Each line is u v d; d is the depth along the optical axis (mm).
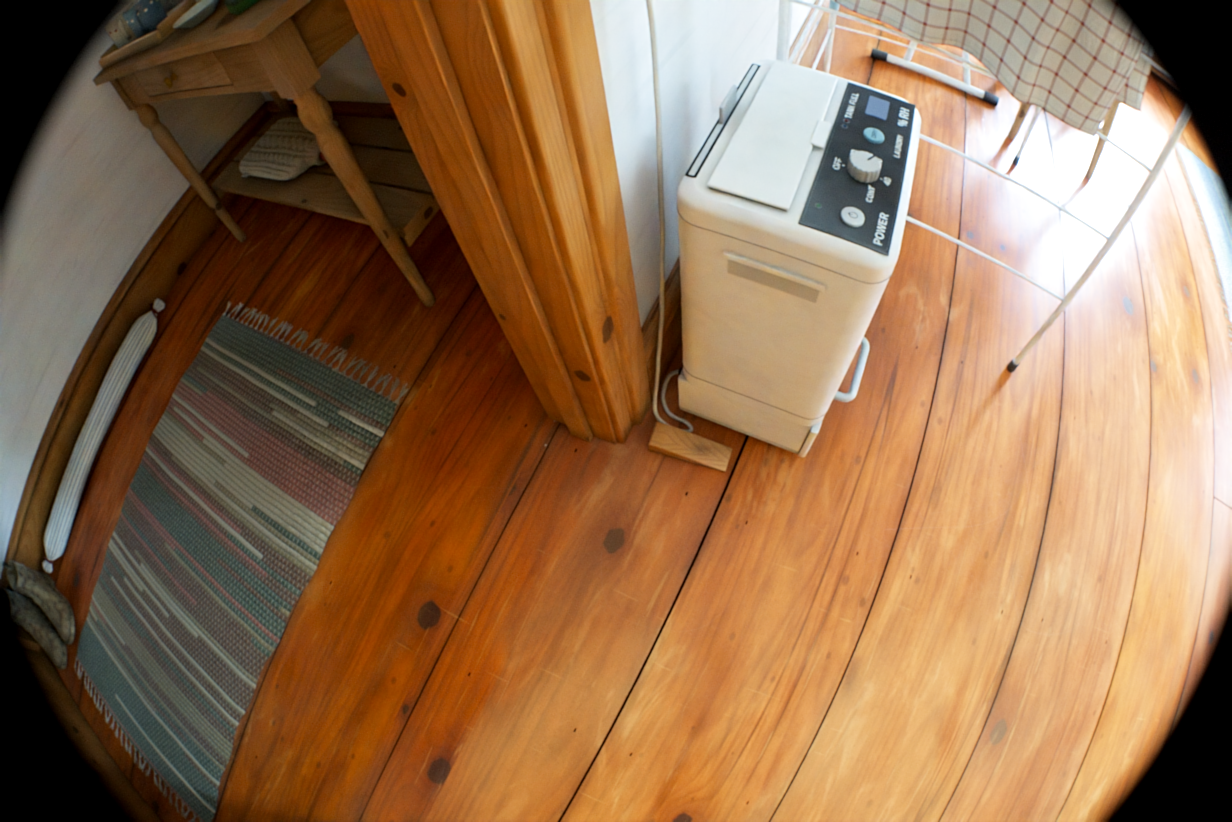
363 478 977
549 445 966
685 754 746
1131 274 980
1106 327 935
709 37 646
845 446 911
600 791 732
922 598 795
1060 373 911
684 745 752
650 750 754
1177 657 623
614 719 780
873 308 531
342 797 740
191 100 1073
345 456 992
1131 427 840
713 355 734
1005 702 695
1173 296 942
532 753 766
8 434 815
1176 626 652
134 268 1127
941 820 628
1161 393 854
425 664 836
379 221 869
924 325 983
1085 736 624
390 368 1062
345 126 1110
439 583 890
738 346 688
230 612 886
